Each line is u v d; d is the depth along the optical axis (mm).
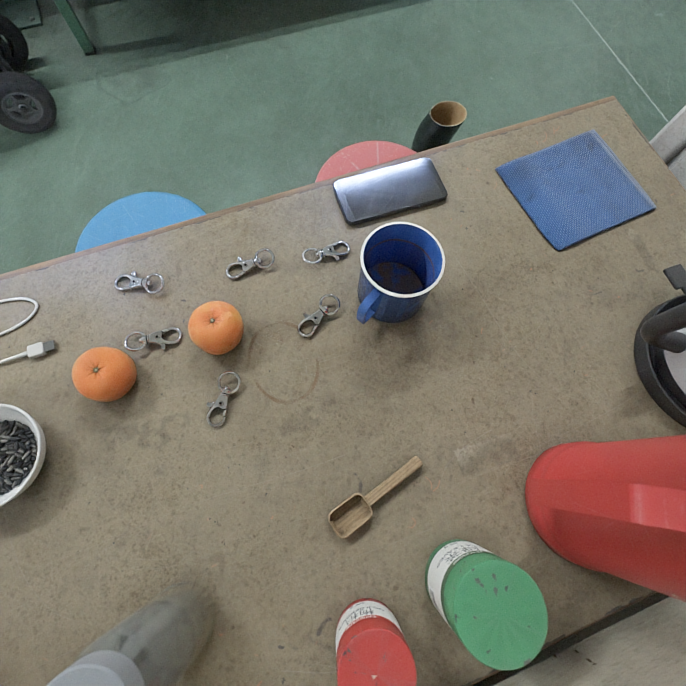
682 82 1665
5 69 1335
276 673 383
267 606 400
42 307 492
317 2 1751
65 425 449
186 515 424
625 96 1631
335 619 399
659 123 1591
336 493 435
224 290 506
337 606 402
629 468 303
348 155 901
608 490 253
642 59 1701
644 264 536
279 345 486
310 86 1598
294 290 509
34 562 406
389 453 450
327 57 1650
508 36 1720
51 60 1601
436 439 456
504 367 485
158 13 1701
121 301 498
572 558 393
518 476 446
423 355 487
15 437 427
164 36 1660
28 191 1407
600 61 1690
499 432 461
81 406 456
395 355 486
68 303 495
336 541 421
